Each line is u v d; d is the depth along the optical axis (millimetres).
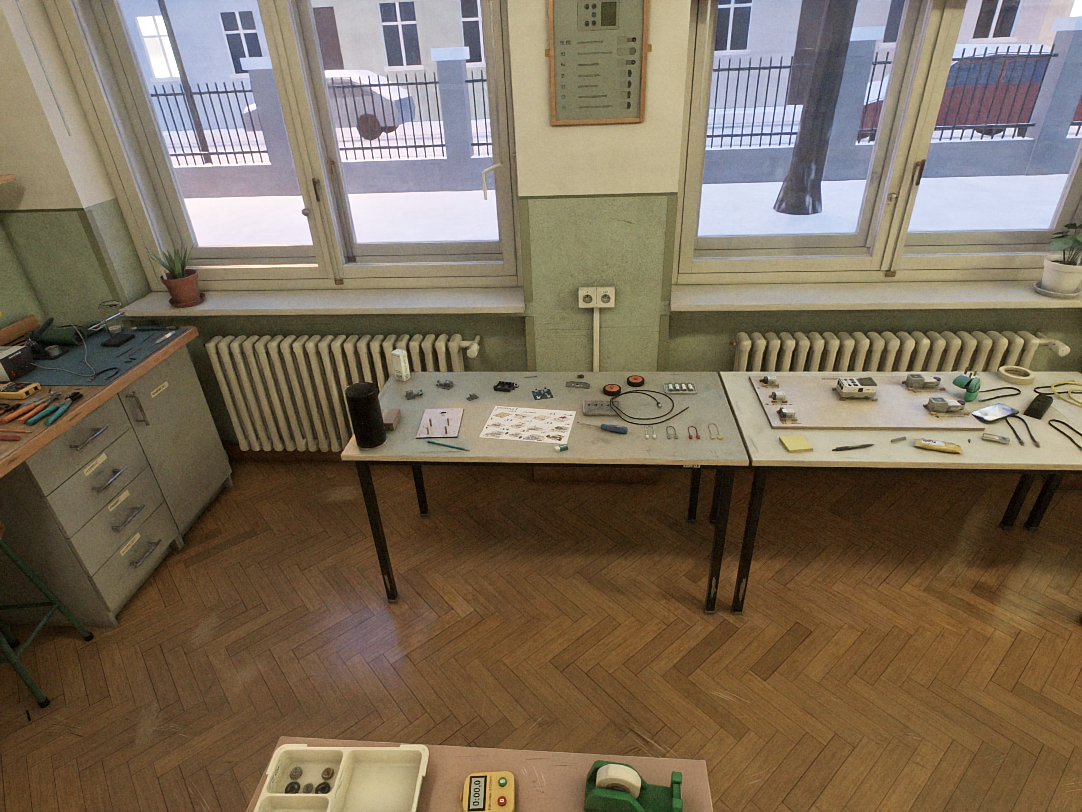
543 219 2392
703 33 2207
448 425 2124
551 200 2353
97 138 2570
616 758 1114
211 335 2937
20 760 1907
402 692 2054
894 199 2407
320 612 2367
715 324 2701
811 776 1766
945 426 1978
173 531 2632
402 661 2160
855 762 1795
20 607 2171
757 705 1961
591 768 1061
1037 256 2502
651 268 2456
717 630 2217
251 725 1975
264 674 2138
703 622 2250
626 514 2785
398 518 2828
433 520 2805
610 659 2131
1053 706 1916
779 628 2213
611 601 2353
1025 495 2501
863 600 2306
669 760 1107
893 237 2502
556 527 2729
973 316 2588
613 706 1979
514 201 2561
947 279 2578
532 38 2087
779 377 2310
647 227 2375
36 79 2307
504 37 2264
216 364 2858
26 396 2140
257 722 1983
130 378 2292
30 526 2097
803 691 1996
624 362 2676
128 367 2321
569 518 2777
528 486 2993
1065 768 1756
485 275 2735
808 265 2596
